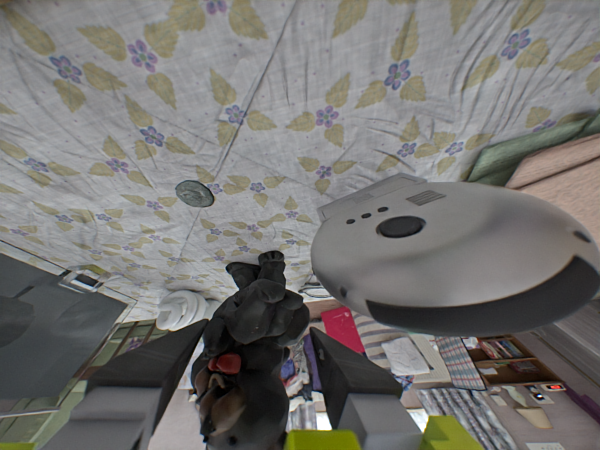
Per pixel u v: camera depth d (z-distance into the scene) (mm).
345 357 96
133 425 56
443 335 58
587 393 1850
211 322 128
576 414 1758
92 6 64
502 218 56
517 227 53
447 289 53
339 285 77
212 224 151
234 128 95
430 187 88
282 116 92
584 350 1884
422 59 78
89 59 73
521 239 51
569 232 54
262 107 89
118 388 63
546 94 90
